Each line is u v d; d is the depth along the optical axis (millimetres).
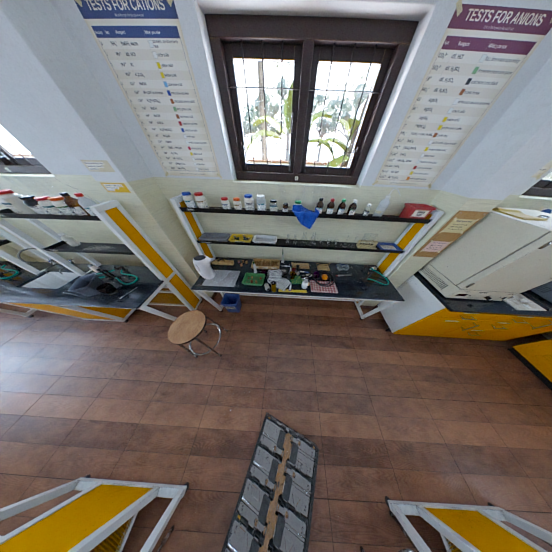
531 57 604
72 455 1036
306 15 608
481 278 977
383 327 1874
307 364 1524
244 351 1601
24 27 512
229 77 779
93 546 595
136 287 1297
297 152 985
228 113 854
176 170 1026
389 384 1414
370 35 636
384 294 1327
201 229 1371
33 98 628
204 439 1114
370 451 1094
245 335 1737
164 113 803
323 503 926
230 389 1348
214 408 1247
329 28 629
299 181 1125
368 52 697
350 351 1636
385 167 951
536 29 554
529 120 654
